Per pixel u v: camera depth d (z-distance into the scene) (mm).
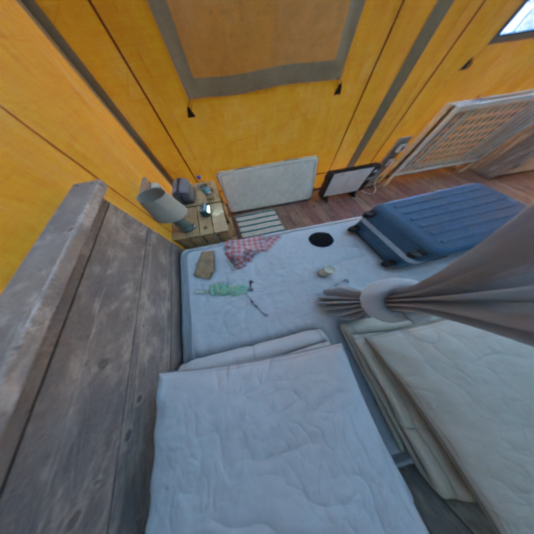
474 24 884
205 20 699
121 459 348
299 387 369
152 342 540
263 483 290
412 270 775
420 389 365
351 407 352
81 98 722
